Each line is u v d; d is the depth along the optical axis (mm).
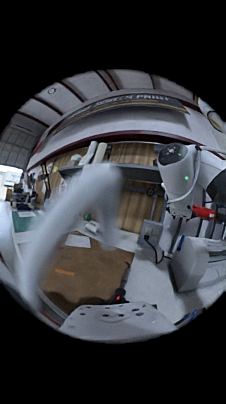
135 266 282
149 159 720
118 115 888
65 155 1180
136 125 789
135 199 764
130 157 787
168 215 682
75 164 802
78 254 291
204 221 528
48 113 1474
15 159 1880
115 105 691
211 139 357
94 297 121
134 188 727
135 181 767
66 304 72
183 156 97
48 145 1728
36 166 1864
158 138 620
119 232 689
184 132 558
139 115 766
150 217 698
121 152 822
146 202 729
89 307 52
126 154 802
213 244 225
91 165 605
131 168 520
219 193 70
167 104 404
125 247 443
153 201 697
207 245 233
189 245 272
